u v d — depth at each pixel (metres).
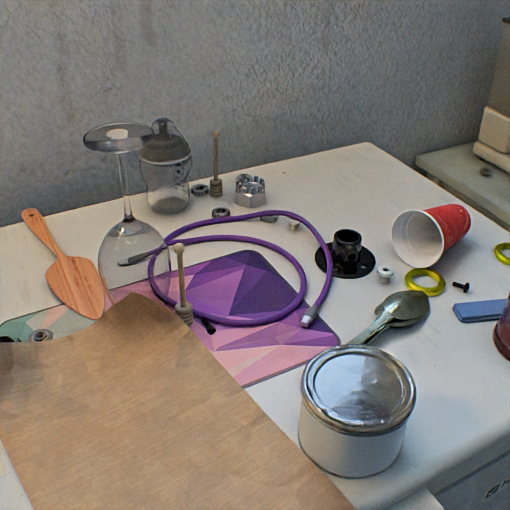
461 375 0.621
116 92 0.935
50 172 0.954
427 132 1.321
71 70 0.881
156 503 0.495
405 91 1.224
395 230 0.792
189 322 0.675
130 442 0.546
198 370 0.623
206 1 0.922
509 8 1.236
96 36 0.871
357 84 1.155
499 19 1.240
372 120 1.224
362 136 1.235
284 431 0.562
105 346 0.650
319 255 0.793
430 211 0.764
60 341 0.647
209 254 0.800
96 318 0.686
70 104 0.909
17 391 0.582
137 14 0.882
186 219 0.873
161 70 0.951
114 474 0.518
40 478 0.510
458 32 1.205
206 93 1.012
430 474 0.529
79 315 0.694
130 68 0.924
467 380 0.615
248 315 0.698
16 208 0.958
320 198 0.927
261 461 0.532
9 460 0.527
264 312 0.702
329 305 0.715
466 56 1.253
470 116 1.362
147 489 0.506
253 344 0.658
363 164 1.027
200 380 0.611
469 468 0.567
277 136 1.133
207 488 0.508
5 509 0.485
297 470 0.522
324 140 1.193
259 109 1.081
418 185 0.967
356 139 1.232
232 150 1.101
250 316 0.696
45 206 0.982
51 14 0.823
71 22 0.842
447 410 0.582
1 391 0.569
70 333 0.668
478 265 0.785
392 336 0.671
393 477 0.519
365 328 0.682
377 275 0.765
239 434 0.557
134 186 1.044
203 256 0.796
